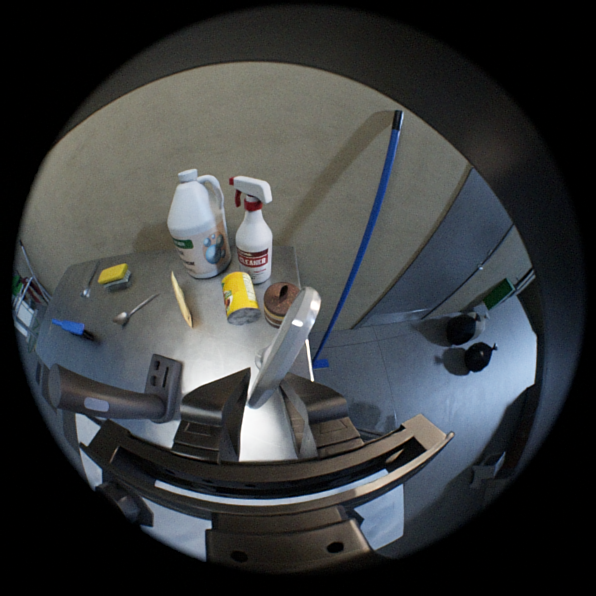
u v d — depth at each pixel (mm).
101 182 175
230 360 306
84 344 175
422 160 320
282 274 474
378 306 1086
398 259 715
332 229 552
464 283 1039
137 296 335
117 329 258
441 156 288
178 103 133
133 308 310
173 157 256
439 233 565
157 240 454
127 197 278
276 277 464
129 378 205
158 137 187
